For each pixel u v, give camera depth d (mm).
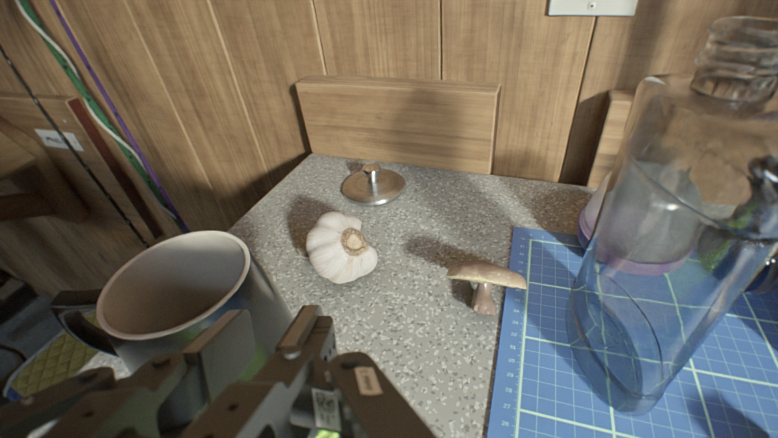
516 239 318
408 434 73
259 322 196
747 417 193
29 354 1320
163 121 587
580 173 411
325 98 418
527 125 398
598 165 362
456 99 369
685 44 308
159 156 647
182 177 663
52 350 998
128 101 585
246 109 517
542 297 267
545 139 401
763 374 211
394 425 76
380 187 385
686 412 198
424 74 400
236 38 448
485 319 258
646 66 327
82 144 661
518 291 273
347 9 384
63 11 512
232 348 135
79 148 667
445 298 275
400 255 315
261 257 324
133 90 565
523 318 254
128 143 654
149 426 89
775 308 245
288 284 296
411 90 379
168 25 469
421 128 402
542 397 211
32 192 780
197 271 237
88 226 934
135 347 164
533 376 221
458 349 241
